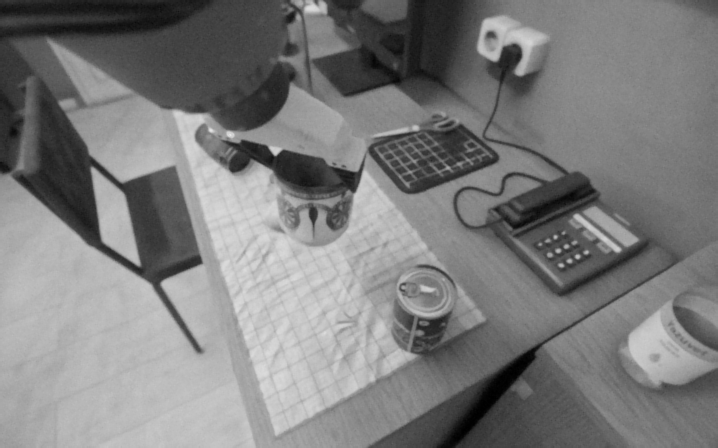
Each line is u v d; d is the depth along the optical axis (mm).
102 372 1229
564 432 460
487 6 784
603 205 645
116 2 123
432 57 1008
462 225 658
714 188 535
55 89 2203
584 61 640
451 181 735
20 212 1727
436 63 1002
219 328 1328
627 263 599
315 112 261
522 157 782
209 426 1118
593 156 687
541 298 559
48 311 1382
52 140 764
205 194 717
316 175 437
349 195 381
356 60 1064
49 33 127
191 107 201
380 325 532
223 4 158
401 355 503
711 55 487
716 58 484
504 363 495
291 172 418
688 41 503
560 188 618
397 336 493
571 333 428
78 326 1340
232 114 235
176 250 960
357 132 850
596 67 625
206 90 187
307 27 1258
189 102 194
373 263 604
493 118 883
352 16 923
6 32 124
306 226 382
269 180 729
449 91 966
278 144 290
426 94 957
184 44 160
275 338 521
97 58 161
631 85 586
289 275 590
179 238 987
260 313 547
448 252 619
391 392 472
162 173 1164
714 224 551
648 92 568
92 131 2156
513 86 796
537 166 762
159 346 1287
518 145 801
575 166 728
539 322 533
